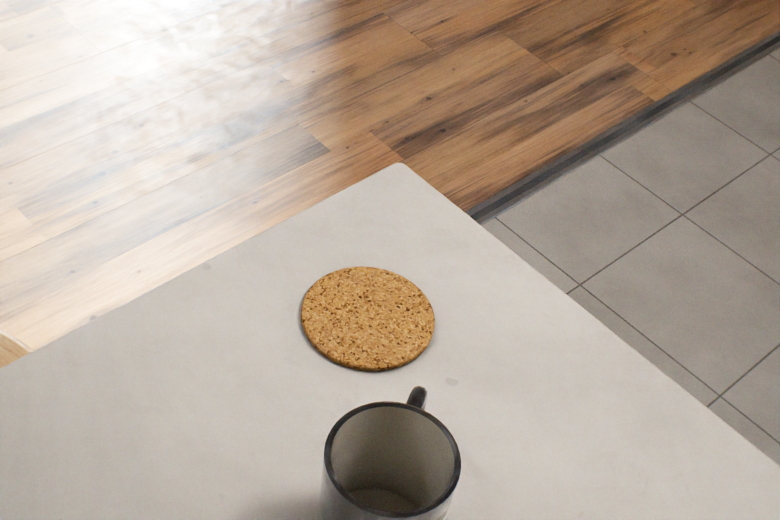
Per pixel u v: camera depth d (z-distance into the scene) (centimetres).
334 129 215.1
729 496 77.7
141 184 198.0
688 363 185.5
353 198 93.5
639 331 189.1
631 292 195.2
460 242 91.6
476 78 232.2
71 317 175.5
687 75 242.8
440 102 225.1
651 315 192.0
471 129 220.5
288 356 81.2
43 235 186.6
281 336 82.4
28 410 75.2
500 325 85.9
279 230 89.9
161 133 207.9
